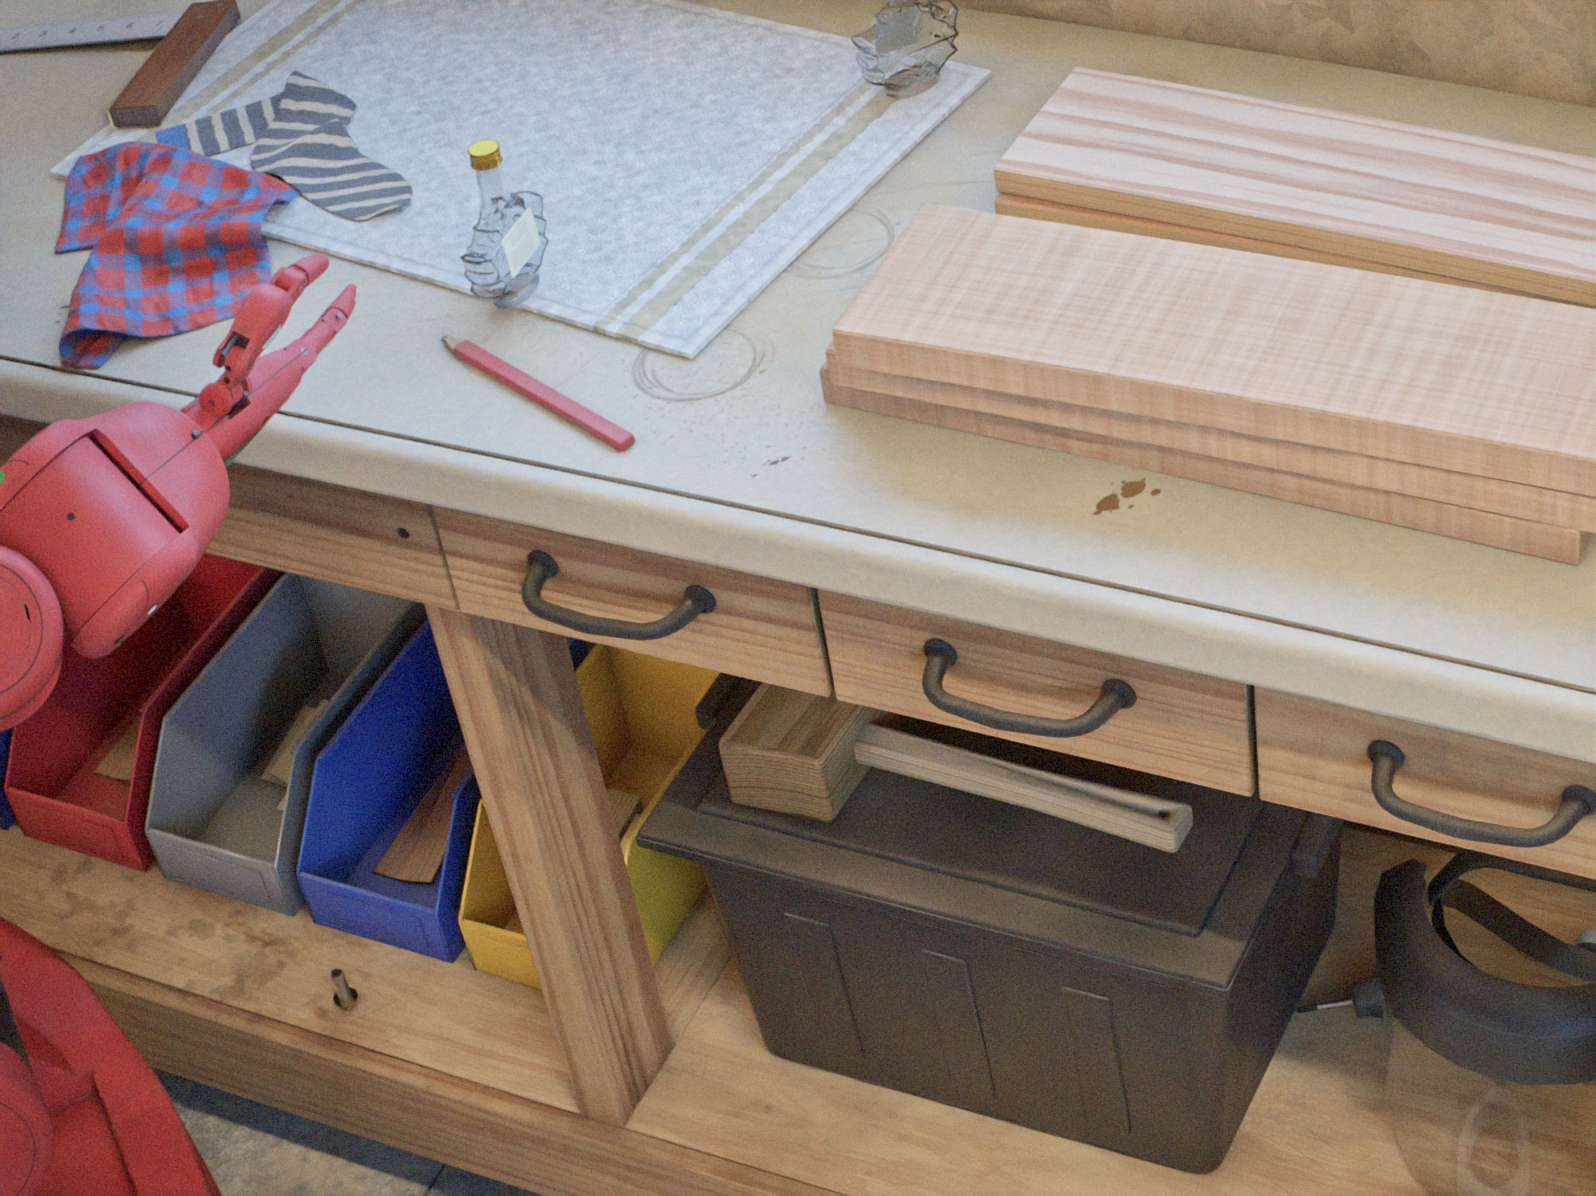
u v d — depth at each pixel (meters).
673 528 1.657
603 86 1.965
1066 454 1.664
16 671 1.312
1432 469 1.565
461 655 1.912
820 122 1.913
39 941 2.181
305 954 2.392
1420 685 1.530
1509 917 2.258
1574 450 1.526
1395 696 1.542
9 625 1.312
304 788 2.394
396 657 2.442
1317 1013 2.296
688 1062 2.293
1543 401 1.556
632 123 1.929
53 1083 2.140
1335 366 1.585
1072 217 1.800
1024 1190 2.193
